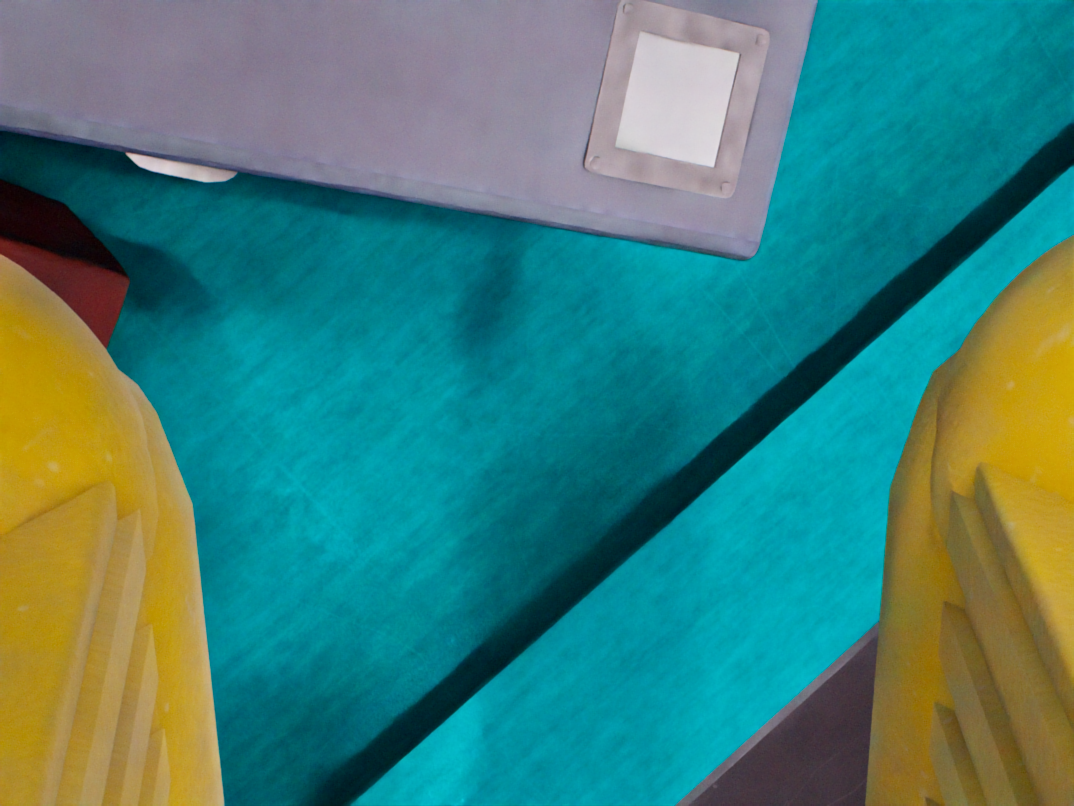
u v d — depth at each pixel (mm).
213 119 224
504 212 242
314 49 226
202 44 221
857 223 413
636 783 389
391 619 401
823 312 417
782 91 251
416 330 382
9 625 78
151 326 362
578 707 378
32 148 343
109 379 90
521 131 239
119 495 89
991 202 425
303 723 401
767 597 387
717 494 377
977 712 90
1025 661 82
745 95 249
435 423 390
